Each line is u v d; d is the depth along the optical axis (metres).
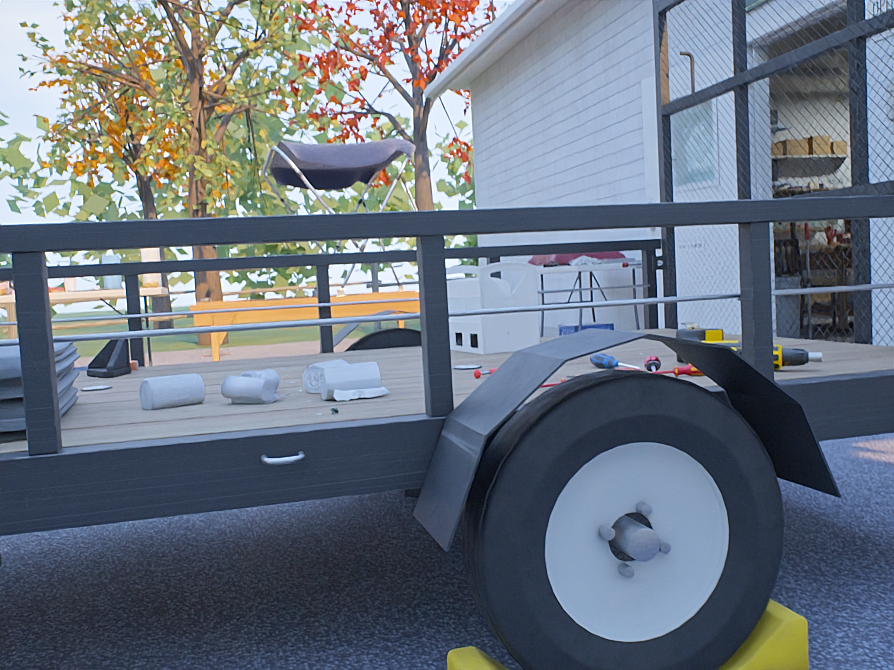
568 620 1.297
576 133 7.783
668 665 1.332
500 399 1.271
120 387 2.111
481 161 10.548
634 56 6.644
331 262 2.850
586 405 1.278
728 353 1.305
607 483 1.324
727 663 1.398
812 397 1.569
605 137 7.219
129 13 12.614
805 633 1.401
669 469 1.347
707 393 1.335
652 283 3.156
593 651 1.304
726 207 1.505
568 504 1.305
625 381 1.297
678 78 5.732
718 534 1.369
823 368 1.732
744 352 1.569
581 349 1.264
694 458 1.339
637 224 1.464
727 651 1.361
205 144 10.663
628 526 1.330
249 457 1.319
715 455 1.340
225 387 1.667
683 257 5.824
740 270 1.563
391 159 6.080
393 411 1.468
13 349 1.615
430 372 1.390
